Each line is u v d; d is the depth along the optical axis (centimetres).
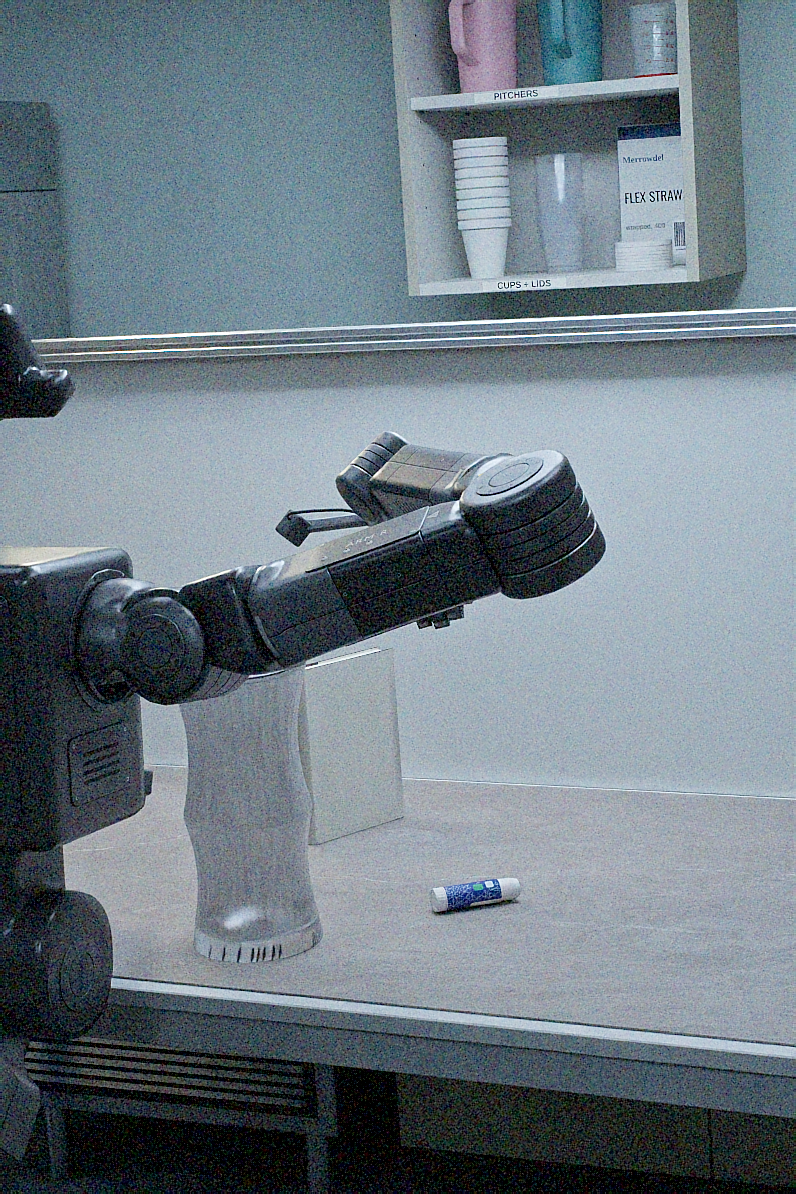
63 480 304.3
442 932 227.3
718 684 269.9
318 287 367.6
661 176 330.8
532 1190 327.1
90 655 183.6
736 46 332.5
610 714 276.7
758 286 340.0
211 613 179.5
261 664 178.3
